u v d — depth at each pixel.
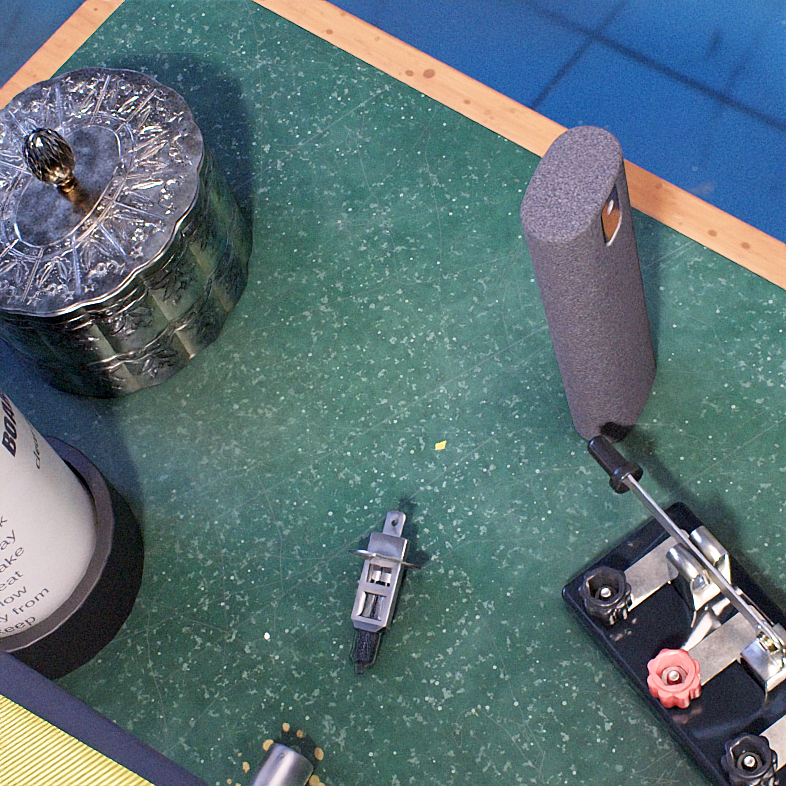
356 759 0.539
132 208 0.580
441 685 0.545
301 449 0.594
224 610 0.572
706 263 0.595
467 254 0.617
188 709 0.559
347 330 0.613
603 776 0.521
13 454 0.505
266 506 0.587
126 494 0.601
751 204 1.512
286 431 0.599
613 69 1.611
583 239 0.466
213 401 0.611
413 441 0.587
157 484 0.600
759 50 1.586
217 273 0.607
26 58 1.770
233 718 0.554
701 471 0.560
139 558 0.583
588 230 0.464
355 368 0.605
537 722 0.533
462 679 0.544
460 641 0.550
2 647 0.549
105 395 0.618
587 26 1.640
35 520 0.522
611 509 0.560
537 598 0.552
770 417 0.564
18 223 0.587
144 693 0.564
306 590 0.570
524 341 0.596
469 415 0.587
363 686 0.550
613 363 0.528
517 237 0.616
